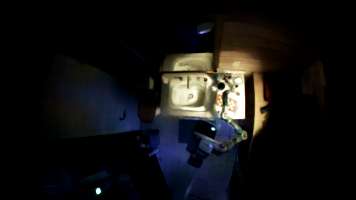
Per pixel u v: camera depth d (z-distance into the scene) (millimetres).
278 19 313
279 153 848
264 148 986
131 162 1997
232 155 1874
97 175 1937
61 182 1158
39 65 539
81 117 1159
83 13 415
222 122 2008
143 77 1671
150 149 1885
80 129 1135
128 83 1745
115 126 1770
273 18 332
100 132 1459
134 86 1703
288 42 436
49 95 725
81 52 1001
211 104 1301
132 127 2233
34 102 527
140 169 1927
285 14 234
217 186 1867
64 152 1474
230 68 1165
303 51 390
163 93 1492
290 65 697
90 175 2005
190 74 1410
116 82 1760
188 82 1268
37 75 537
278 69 879
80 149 1797
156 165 2134
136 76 1714
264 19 380
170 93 1451
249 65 996
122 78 1894
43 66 598
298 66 627
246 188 973
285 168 797
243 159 1288
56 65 767
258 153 1004
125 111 2019
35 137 497
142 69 1457
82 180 1535
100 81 1440
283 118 936
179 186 2099
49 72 693
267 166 931
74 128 1049
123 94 1948
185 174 2098
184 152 2160
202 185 1780
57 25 399
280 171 834
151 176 1849
